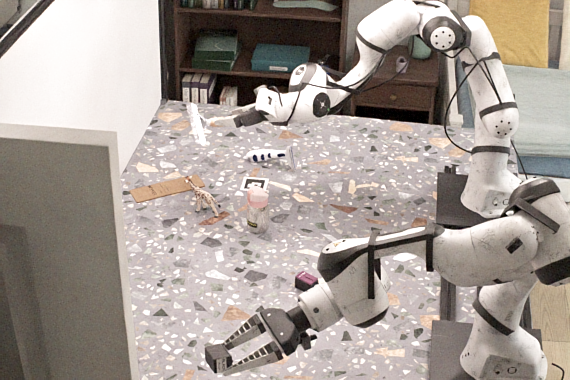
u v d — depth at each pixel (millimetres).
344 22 4580
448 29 2536
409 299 2612
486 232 1760
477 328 2245
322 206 2988
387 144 3323
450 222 2850
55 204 1119
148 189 3033
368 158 3239
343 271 1833
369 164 3207
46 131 1091
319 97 2622
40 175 1099
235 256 2758
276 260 2748
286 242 2823
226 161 3198
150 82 3352
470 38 2596
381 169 3182
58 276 1179
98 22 2694
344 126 3421
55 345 1247
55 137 1079
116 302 1190
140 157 3205
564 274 1773
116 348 1234
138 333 2461
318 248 2802
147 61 3279
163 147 3264
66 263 1166
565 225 1788
